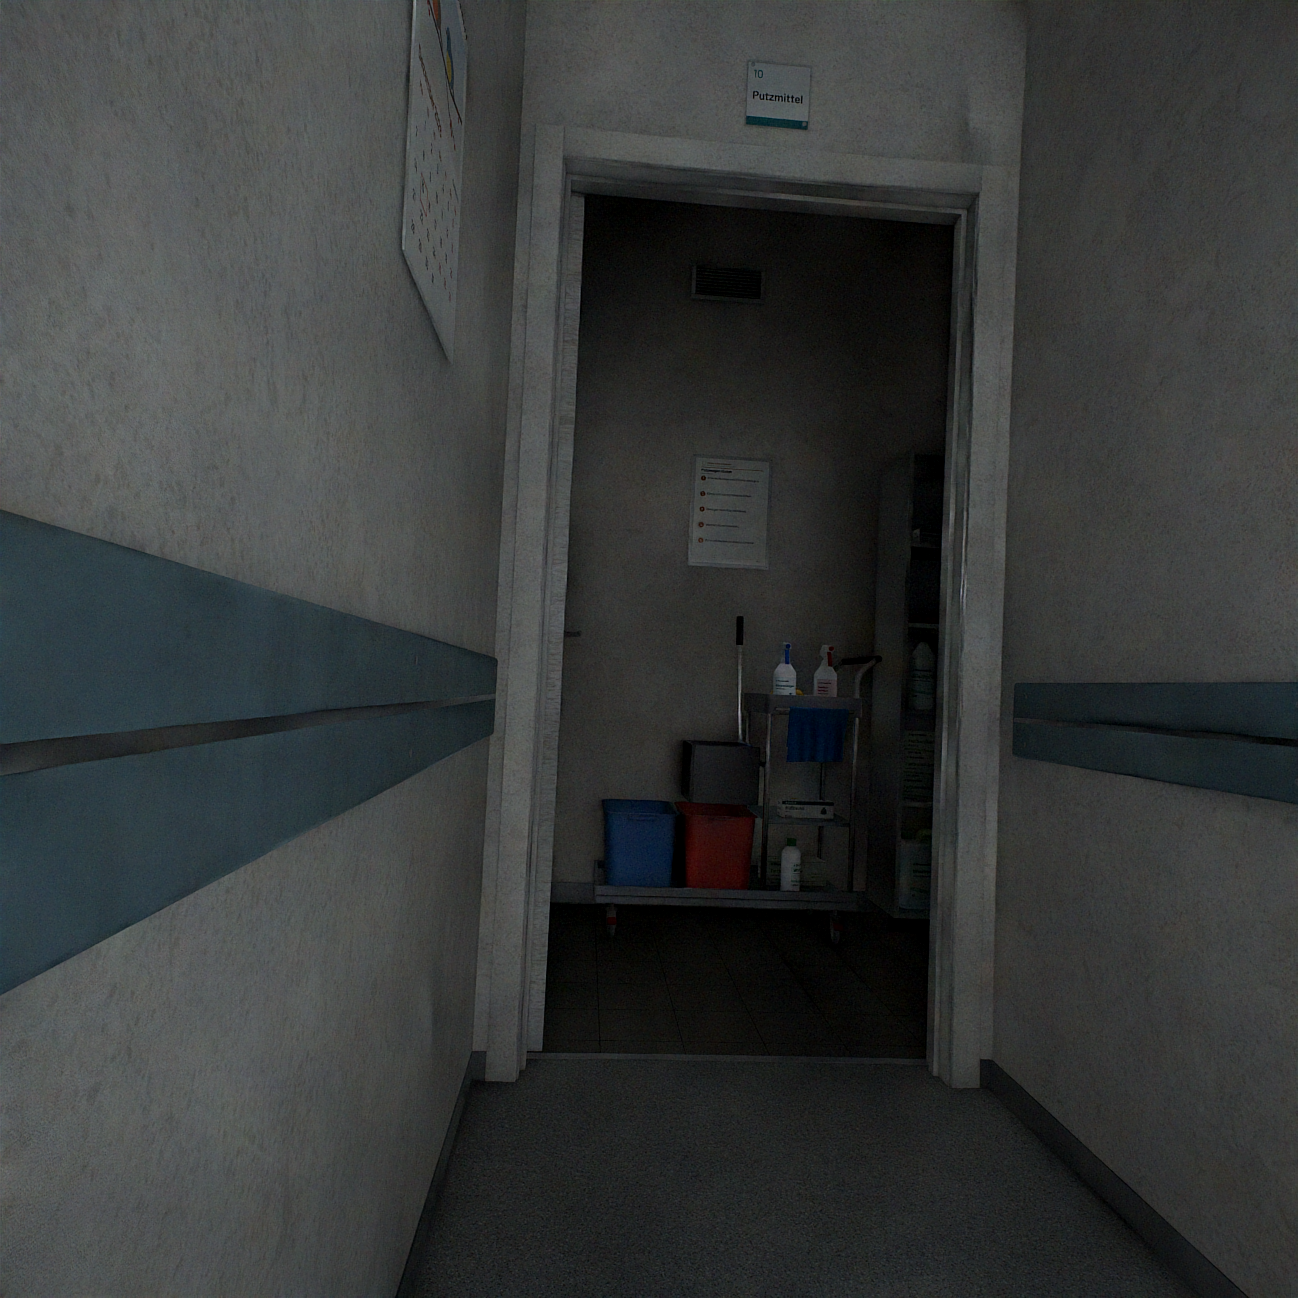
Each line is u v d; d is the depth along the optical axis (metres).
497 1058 1.854
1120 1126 1.499
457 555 1.308
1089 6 1.784
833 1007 2.386
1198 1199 1.315
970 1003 1.940
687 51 1.980
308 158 0.589
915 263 3.584
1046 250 1.890
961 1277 1.309
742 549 3.471
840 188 2.005
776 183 1.996
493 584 1.813
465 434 1.331
